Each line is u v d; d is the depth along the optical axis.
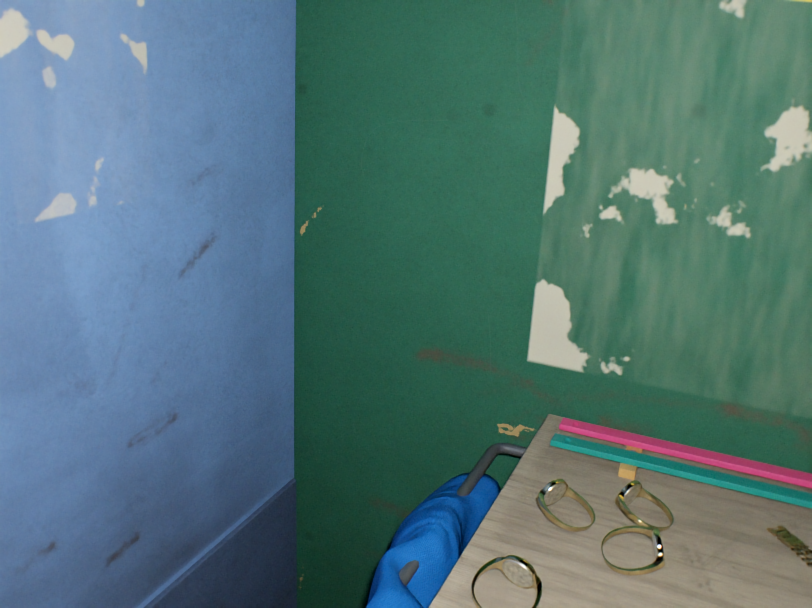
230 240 1.051
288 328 1.239
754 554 0.766
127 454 0.930
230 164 1.021
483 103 1.012
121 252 0.862
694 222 0.940
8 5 0.673
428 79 1.035
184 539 1.071
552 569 0.732
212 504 1.123
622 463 0.912
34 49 0.707
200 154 0.960
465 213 1.066
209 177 0.984
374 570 1.322
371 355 1.200
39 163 0.736
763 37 0.851
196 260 0.990
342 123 1.109
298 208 1.182
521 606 0.679
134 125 0.845
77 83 0.761
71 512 0.858
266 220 1.125
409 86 1.050
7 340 0.738
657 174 0.943
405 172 1.088
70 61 0.748
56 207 0.765
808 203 0.879
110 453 0.902
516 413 1.119
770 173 0.887
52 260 0.773
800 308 0.914
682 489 0.883
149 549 1.002
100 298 0.844
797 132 0.863
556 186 1.001
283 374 1.250
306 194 1.169
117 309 0.872
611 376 1.041
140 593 0.998
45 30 0.714
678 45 0.892
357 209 1.138
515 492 0.862
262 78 1.052
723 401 0.985
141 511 0.973
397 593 0.738
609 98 0.942
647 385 1.023
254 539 1.240
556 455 0.948
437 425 1.183
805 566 0.749
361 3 1.046
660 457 0.955
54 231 0.768
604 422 1.064
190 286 0.988
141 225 0.884
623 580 0.720
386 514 1.276
